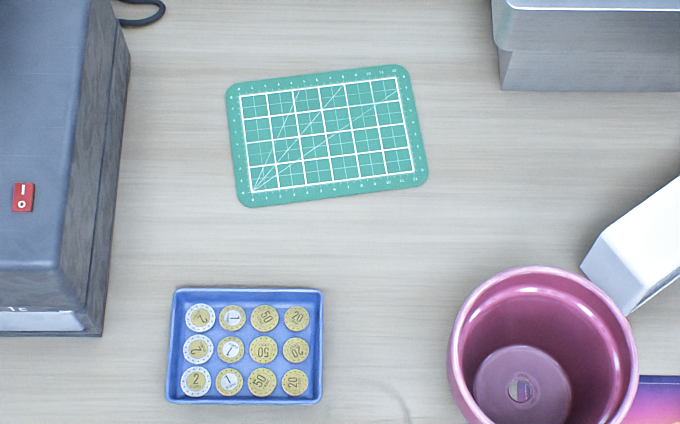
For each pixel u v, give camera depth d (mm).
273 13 1027
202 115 979
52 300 797
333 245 929
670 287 919
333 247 928
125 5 1027
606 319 795
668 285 920
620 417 742
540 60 946
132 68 998
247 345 888
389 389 878
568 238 936
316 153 963
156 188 948
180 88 991
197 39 1013
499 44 910
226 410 868
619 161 968
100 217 872
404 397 875
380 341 894
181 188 949
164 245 926
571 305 813
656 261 829
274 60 1005
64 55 805
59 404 868
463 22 1027
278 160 959
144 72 997
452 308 907
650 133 981
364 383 879
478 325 820
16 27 814
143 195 945
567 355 860
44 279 754
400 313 905
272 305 902
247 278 915
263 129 972
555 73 967
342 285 914
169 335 893
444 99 991
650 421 870
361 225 937
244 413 867
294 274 917
